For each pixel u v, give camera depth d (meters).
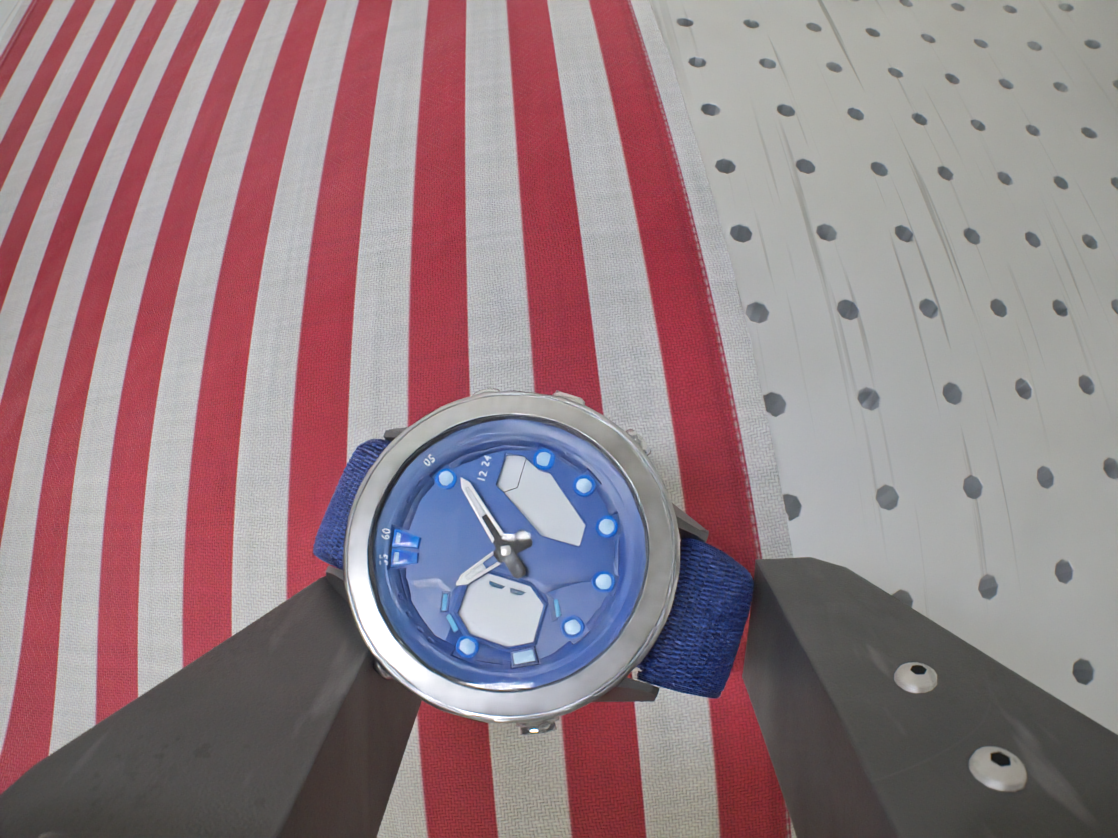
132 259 0.186
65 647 0.138
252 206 0.187
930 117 0.184
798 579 0.098
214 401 0.162
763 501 0.140
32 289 0.188
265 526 0.148
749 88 0.192
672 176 0.176
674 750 0.122
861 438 0.146
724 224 0.171
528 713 0.077
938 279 0.160
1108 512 0.131
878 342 0.155
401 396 0.157
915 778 0.053
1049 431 0.141
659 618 0.081
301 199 0.186
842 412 0.149
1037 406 0.144
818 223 0.169
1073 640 0.121
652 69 0.195
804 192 0.174
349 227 0.179
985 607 0.127
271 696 0.072
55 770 0.054
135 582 0.144
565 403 0.094
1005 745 0.054
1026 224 0.165
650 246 0.168
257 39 0.227
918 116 0.186
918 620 0.082
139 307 0.177
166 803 0.051
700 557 0.091
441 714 0.129
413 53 0.208
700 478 0.144
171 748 0.060
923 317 0.156
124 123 0.218
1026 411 0.143
